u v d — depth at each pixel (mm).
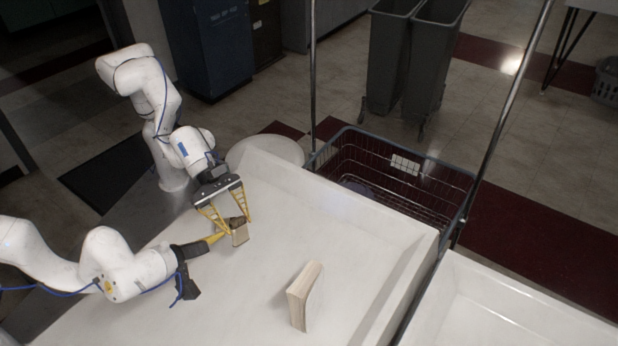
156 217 1508
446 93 3444
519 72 1108
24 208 2508
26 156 2676
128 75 1100
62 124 3155
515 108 3272
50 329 1064
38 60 3933
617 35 4250
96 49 4098
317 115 3220
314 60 1518
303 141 2977
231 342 1035
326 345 1028
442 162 1782
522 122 3131
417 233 1207
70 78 3675
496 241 2297
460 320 1074
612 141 2952
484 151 2879
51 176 2720
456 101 3353
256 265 1205
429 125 3111
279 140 2095
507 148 2902
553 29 4370
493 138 1268
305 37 3848
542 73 3681
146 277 777
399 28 2543
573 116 3185
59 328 1066
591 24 4458
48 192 2609
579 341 998
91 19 4658
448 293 1093
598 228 2360
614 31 4322
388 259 1218
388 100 2934
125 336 1049
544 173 2707
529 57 1073
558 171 2720
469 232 2346
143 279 772
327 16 3993
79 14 4680
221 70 3193
